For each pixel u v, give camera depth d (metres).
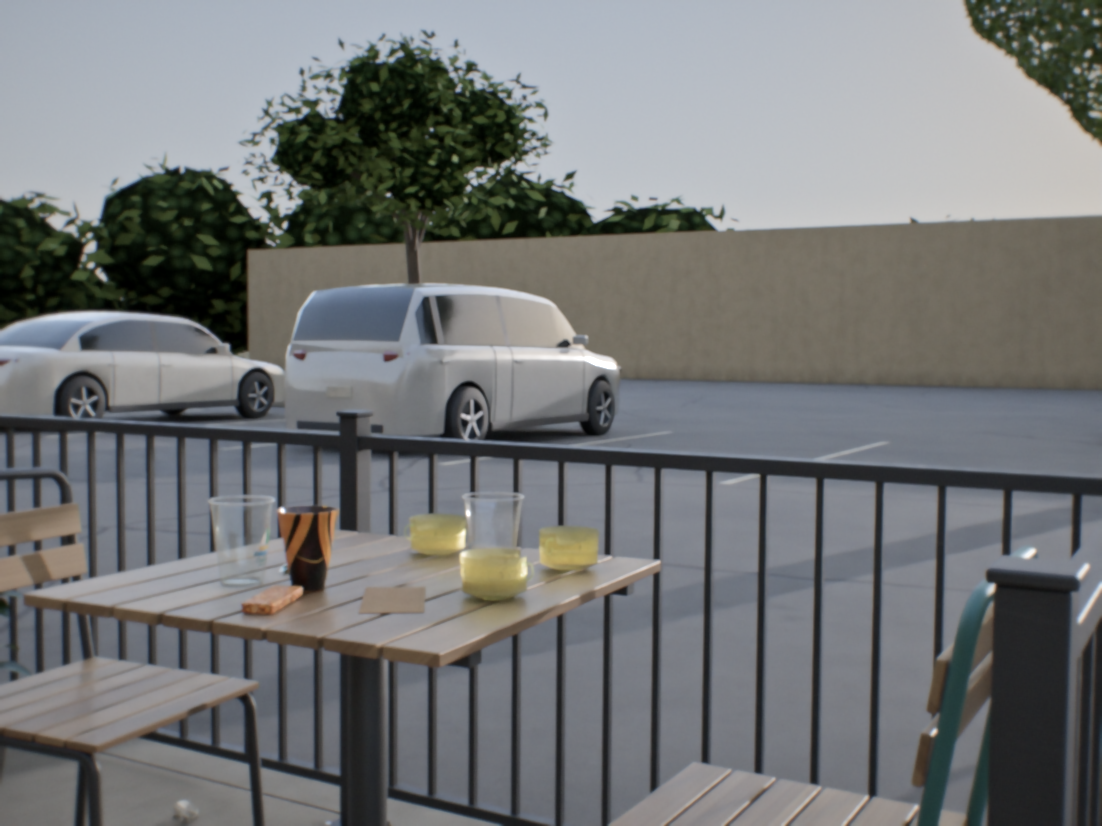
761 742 2.212
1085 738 1.125
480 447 2.472
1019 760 0.825
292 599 1.634
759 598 2.201
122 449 3.030
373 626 1.502
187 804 2.746
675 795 1.688
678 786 1.722
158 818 2.749
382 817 1.836
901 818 1.612
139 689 2.179
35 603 1.670
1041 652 0.815
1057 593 0.808
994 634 0.830
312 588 1.698
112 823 2.718
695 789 1.711
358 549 2.060
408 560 1.960
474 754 2.532
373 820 1.826
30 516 2.288
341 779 2.690
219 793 2.904
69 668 2.314
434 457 2.549
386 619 1.540
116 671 2.296
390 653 1.405
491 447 2.459
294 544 1.683
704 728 2.268
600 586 1.770
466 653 1.430
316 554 1.688
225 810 2.799
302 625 1.504
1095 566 1.122
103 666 2.331
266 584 1.762
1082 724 1.126
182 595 1.675
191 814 2.722
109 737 1.914
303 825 2.717
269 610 1.560
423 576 1.827
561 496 2.398
